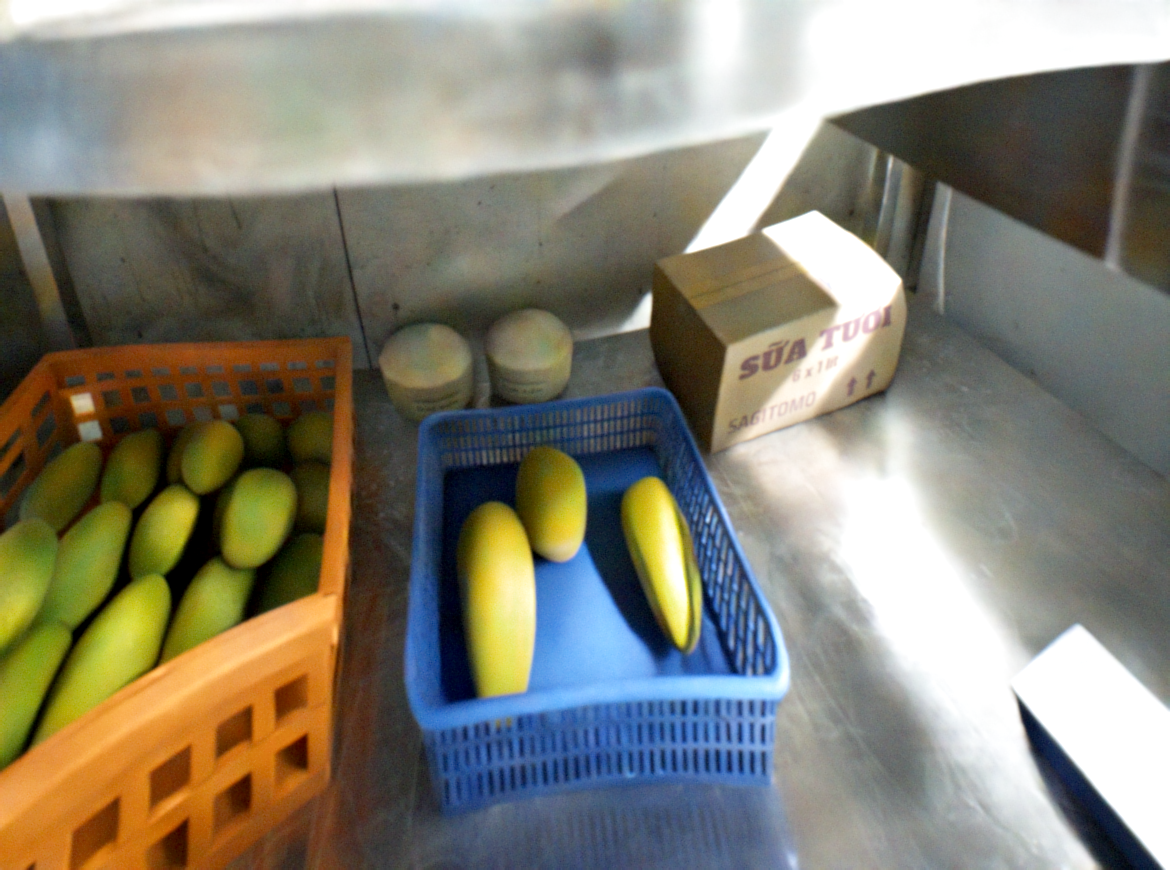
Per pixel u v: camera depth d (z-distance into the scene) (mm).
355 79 117
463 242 831
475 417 596
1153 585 512
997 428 600
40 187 112
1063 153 214
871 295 596
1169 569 523
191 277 785
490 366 718
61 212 741
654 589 439
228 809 404
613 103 126
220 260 787
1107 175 203
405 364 674
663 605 432
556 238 851
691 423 631
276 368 832
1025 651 463
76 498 544
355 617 466
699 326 615
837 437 590
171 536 489
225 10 122
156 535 487
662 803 392
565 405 599
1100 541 528
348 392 577
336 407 553
